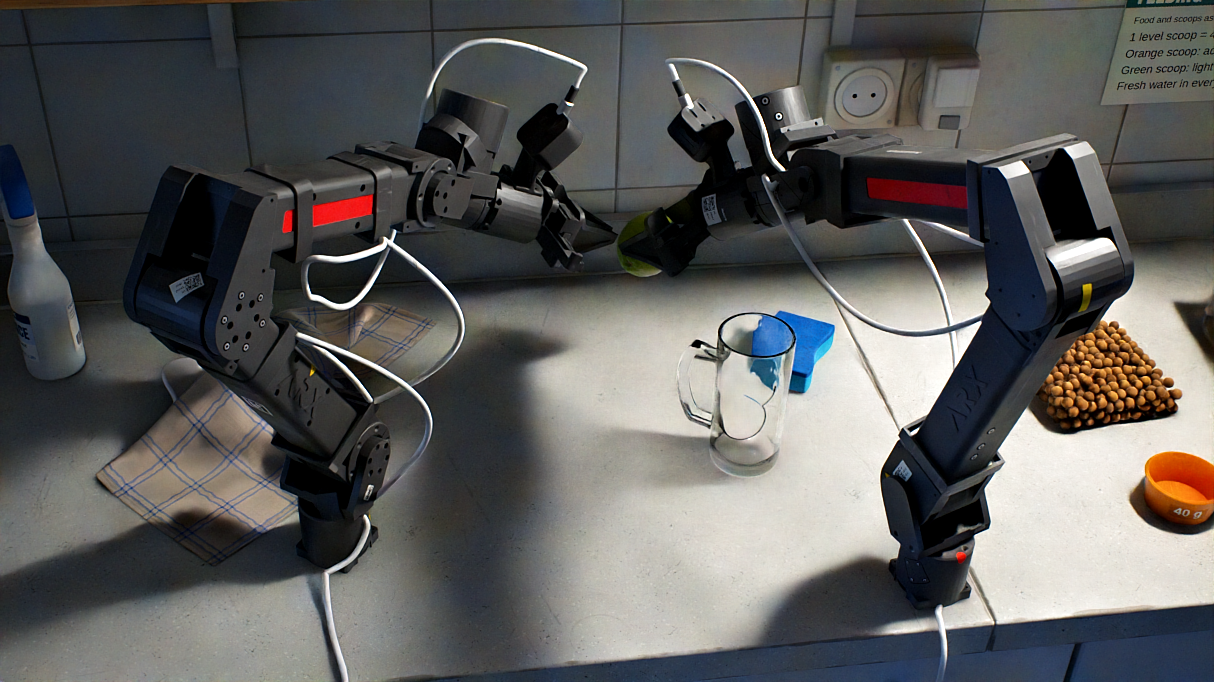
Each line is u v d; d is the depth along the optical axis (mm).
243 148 1505
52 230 1527
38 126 1456
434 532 1281
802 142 1223
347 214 1076
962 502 1184
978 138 1633
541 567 1248
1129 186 1697
